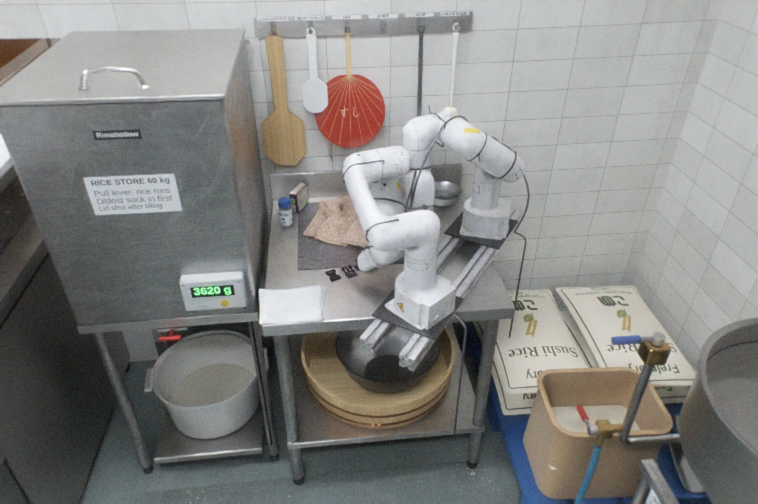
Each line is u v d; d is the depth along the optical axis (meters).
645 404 1.788
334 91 1.832
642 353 1.321
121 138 1.288
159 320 1.588
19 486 1.568
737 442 1.026
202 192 1.382
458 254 1.768
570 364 1.995
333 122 1.890
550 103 1.972
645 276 2.373
